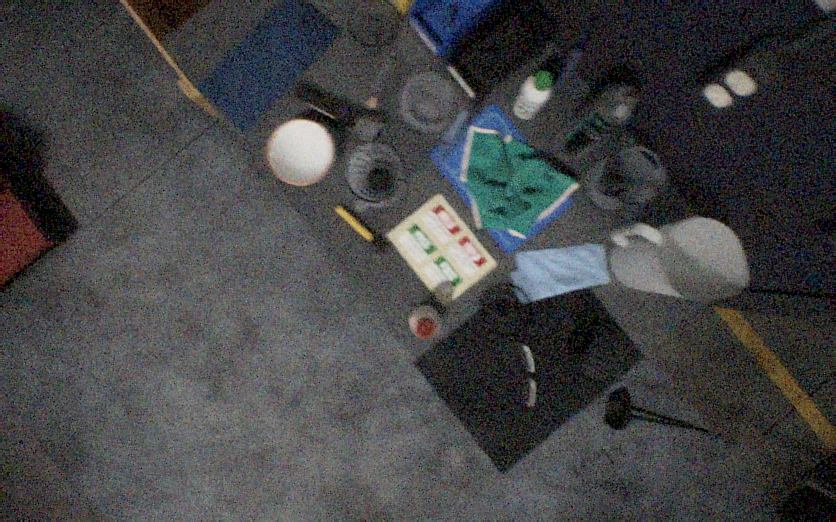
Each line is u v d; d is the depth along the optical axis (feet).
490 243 2.670
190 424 5.544
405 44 2.721
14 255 5.076
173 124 5.698
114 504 5.506
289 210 5.649
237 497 5.507
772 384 5.547
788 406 5.536
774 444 5.518
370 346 5.578
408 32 2.724
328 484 5.511
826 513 4.988
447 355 2.642
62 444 5.537
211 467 5.522
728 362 5.560
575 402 2.629
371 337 5.583
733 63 1.651
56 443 5.538
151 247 5.634
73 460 5.529
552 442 5.526
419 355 2.645
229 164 5.675
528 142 2.694
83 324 5.597
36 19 5.760
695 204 2.665
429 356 2.642
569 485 5.504
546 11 2.606
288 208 5.650
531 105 2.457
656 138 2.552
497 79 2.537
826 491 5.125
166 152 5.683
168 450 5.532
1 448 5.506
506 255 2.667
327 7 2.731
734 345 5.568
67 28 5.753
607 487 5.502
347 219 2.632
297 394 5.556
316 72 2.715
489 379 2.636
